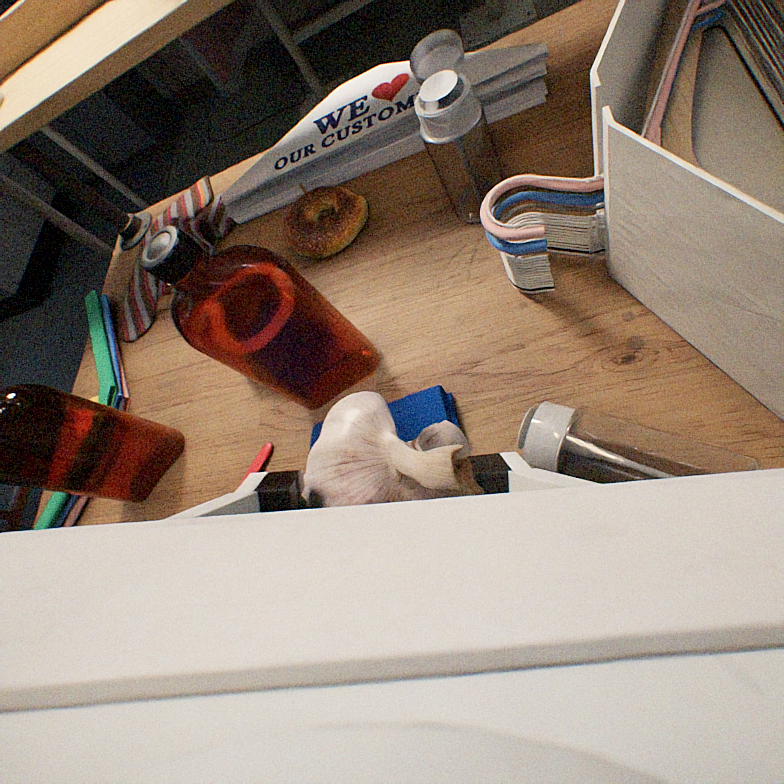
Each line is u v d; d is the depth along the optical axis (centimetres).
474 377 37.8
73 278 278.3
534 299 38.1
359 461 12.7
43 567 6.5
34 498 210.0
